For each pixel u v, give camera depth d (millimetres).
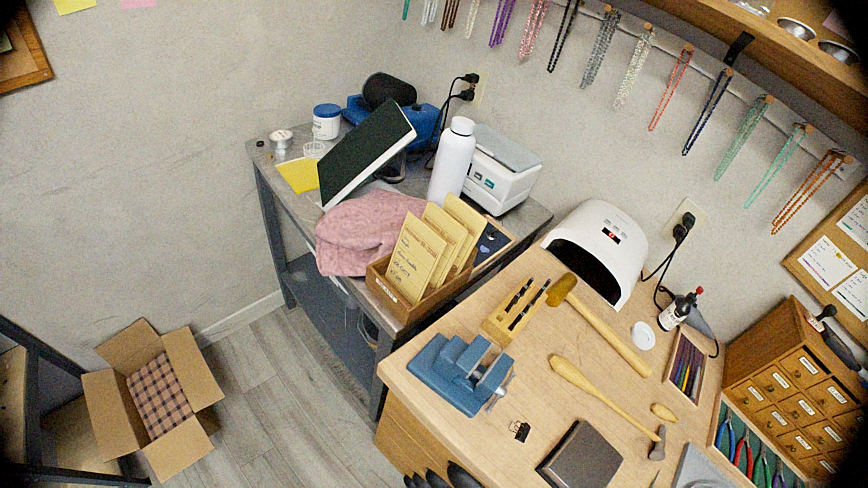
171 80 508
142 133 524
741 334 473
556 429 357
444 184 626
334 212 574
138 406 714
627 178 607
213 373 1055
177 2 398
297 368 1184
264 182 867
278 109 799
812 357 276
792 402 283
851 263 245
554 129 696
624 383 419
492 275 1072
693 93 413
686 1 256
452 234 470
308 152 782
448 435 338
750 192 390
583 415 375
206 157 716
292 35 667
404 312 468
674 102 453
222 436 890
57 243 445
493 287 517
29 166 321
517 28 630
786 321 329
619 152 597
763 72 288
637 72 456
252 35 589
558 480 287
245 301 1187
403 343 599
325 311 1101
